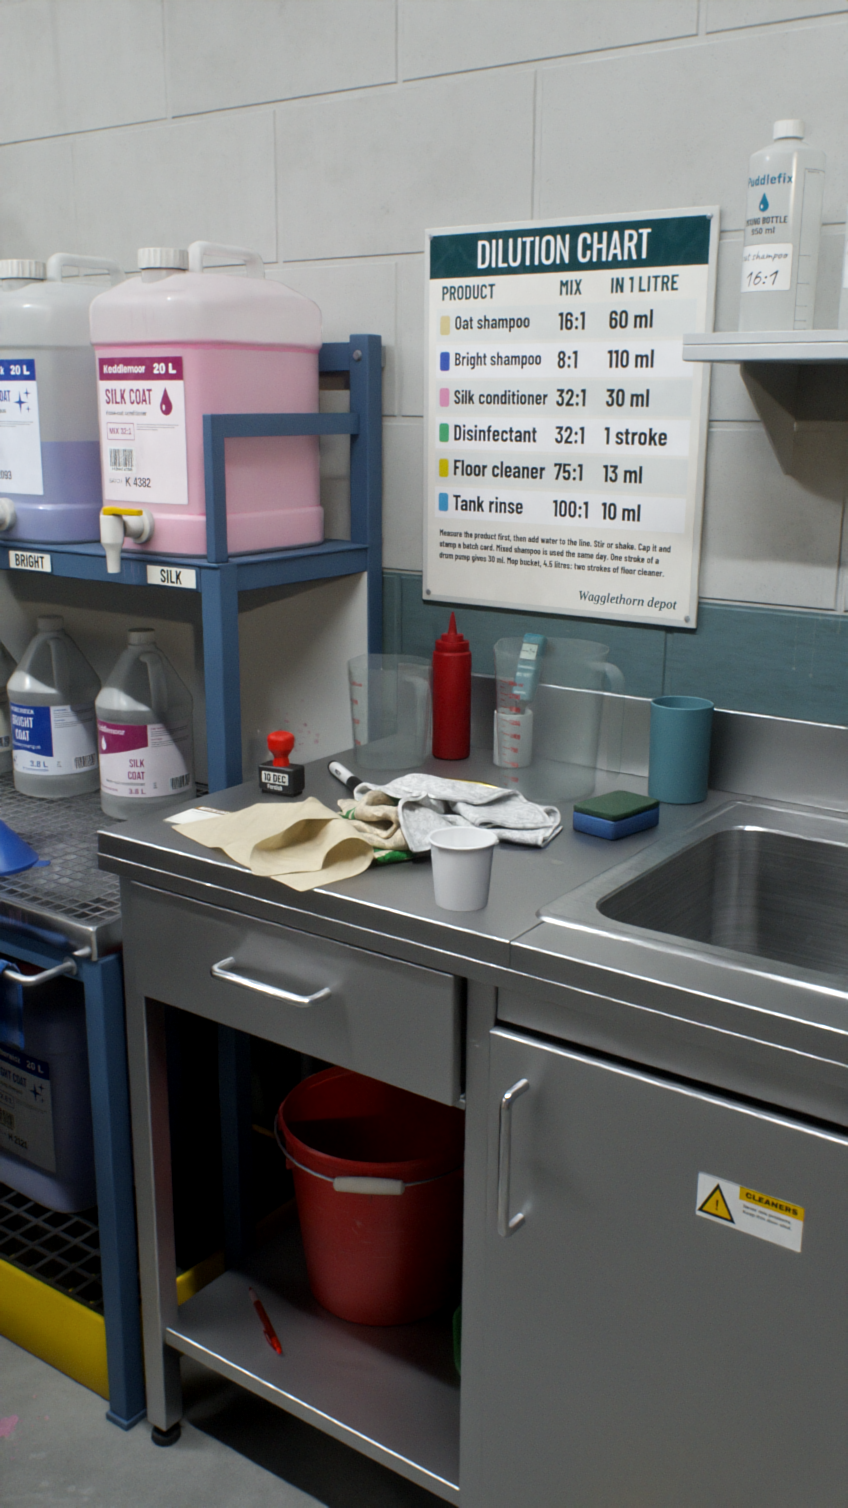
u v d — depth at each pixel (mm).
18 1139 2172
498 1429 1442
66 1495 1757
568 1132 1307
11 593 2514
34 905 1768
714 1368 1263
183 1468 1803
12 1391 1940
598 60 1705
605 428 1792
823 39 1545
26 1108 2139
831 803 1706
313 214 2006
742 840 1637
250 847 1542
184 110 2108
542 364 1827
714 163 1646
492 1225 1388
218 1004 1563
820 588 1675
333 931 1421
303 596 2101
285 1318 1816
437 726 1930
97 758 2269
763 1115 1182
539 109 1767
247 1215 2018
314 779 1835
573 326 1789
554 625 1908
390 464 2016
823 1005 1157
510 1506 1455
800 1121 1172
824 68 1551
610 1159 1285
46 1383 1957
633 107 1690
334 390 2049
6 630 2545
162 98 2130
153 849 1562
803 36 1557
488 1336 1423
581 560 1853
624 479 1791
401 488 2013
